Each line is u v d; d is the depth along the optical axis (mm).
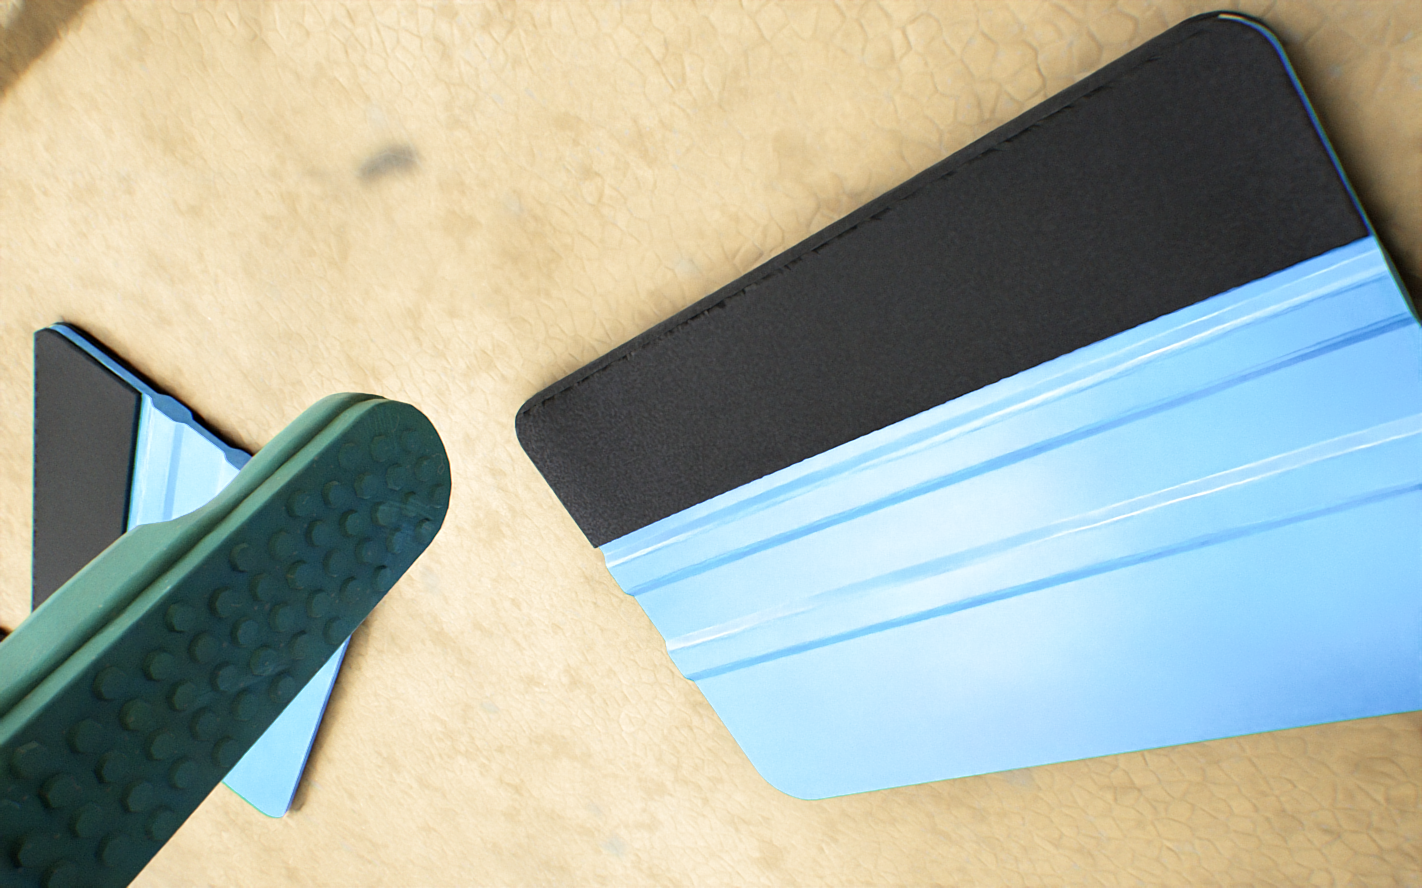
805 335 123
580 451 148
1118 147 99
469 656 190
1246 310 101
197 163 160
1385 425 102
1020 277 109
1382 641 112
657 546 150
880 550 134
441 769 213
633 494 147
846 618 141
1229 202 97
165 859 297
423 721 207
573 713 185
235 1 142
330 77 141
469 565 178
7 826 93
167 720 106
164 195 166
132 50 154
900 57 108
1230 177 96
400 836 233
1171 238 101
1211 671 122
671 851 192
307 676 120
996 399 117
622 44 120
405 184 144
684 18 116
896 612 137
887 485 128
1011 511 124
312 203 153
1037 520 123
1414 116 92
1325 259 97
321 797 240
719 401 133
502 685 190
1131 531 117
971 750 144
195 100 153
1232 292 102
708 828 184
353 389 169
